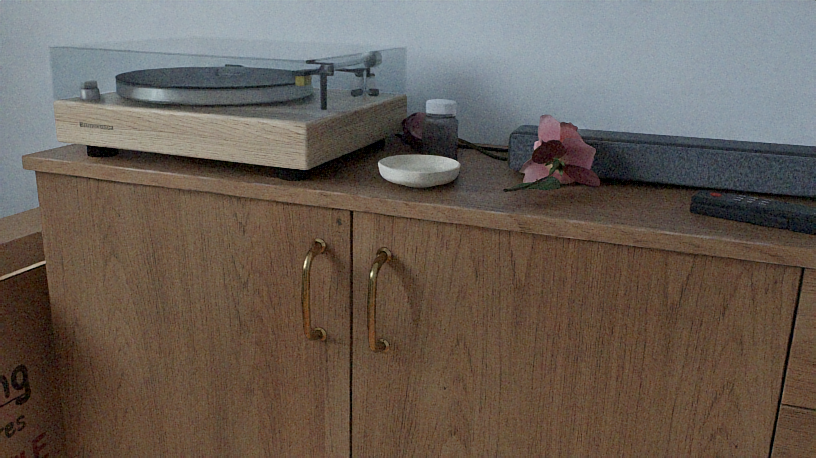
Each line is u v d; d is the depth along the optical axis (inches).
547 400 38.33
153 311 45.88
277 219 41.14
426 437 41.41
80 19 63.28
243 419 45.60
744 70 47.00
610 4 48.70
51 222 46.90
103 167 43.77
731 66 47.19
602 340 36.51
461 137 54.43
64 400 50.58
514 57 51.67
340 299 41.05
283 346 43.18
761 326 33.77
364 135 45.47
